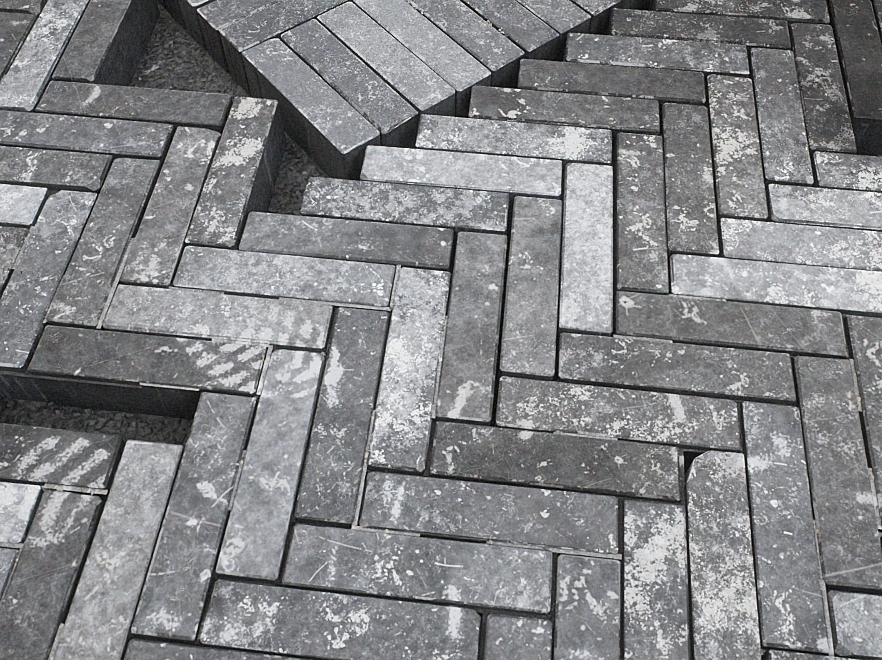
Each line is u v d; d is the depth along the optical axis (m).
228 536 0.804
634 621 0.763
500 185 1.037
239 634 0.757
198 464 0.843
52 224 1.004
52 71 1.150
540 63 1.153
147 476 0.837
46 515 0.815
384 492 0.827
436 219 1.008
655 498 0.830
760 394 0.885
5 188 1.034
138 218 1.012
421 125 1.091
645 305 0.944
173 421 0.956
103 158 1.061
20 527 0.809
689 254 0.990
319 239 0.994
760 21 1.200
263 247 0.988
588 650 0.750
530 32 1.187
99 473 0.838
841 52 1.168
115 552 0.796
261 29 1.190
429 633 0.757
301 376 0.896
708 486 0.831
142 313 0.938
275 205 1.124
